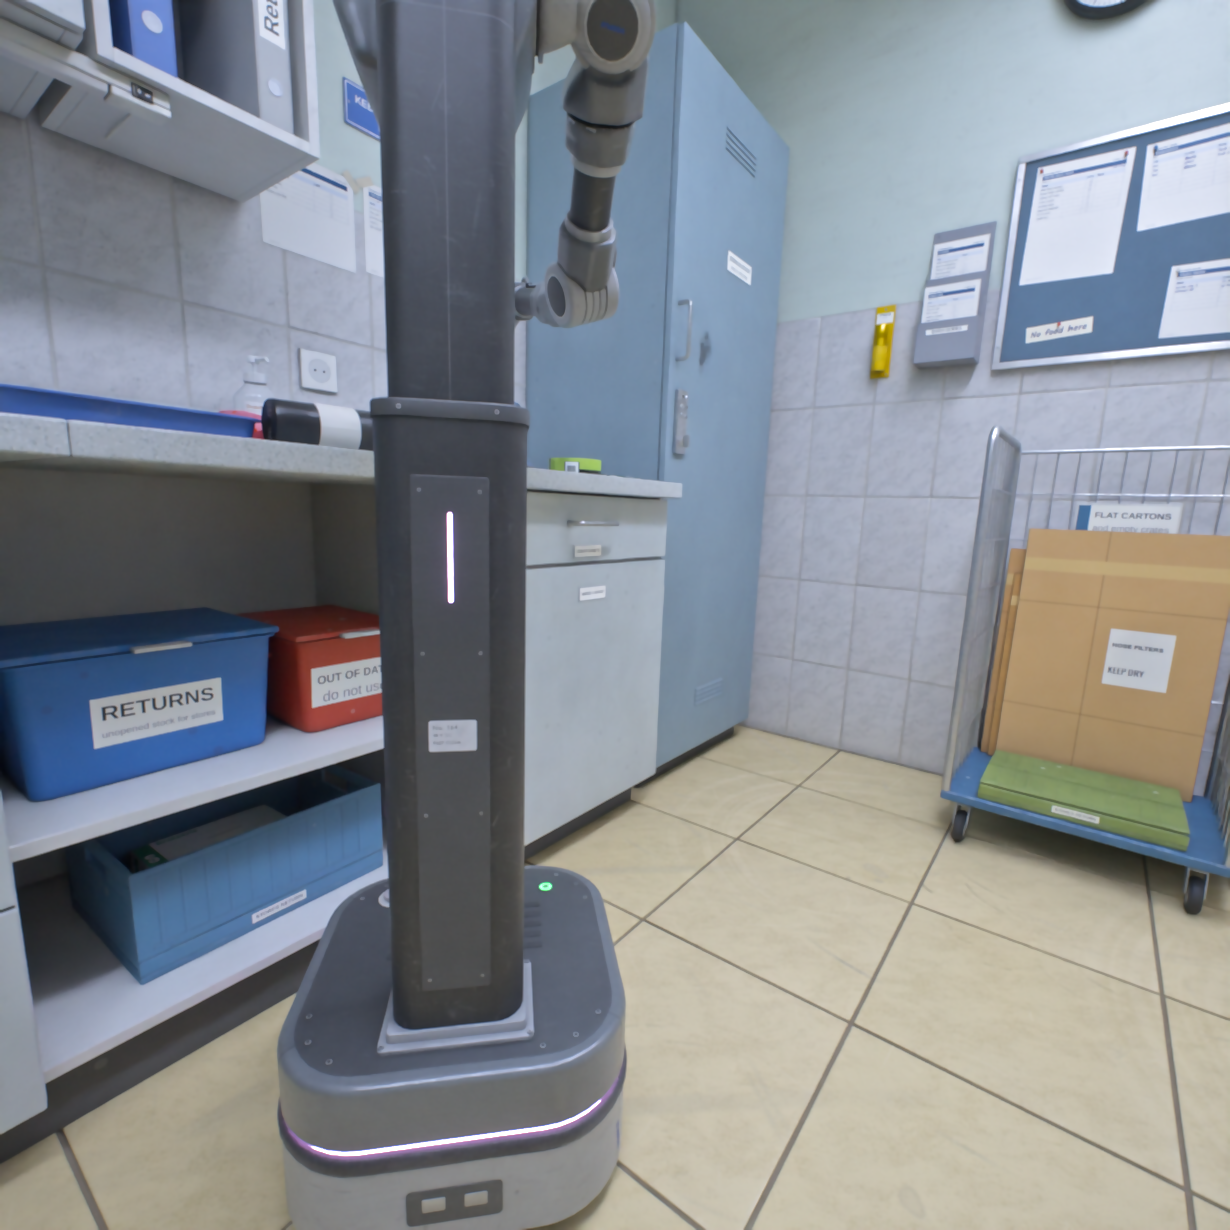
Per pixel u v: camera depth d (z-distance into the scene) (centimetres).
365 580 136.1
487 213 56.5
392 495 58.2
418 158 54.8
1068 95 167.6
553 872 102.0
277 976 103.2
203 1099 87.0
